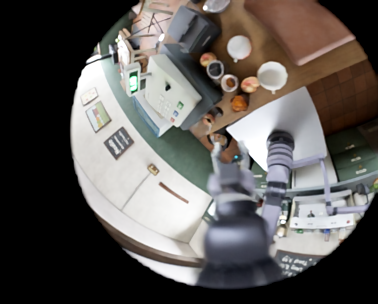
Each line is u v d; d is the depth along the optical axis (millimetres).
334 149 789
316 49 172
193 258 702
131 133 1454
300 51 208
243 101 375
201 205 2053
